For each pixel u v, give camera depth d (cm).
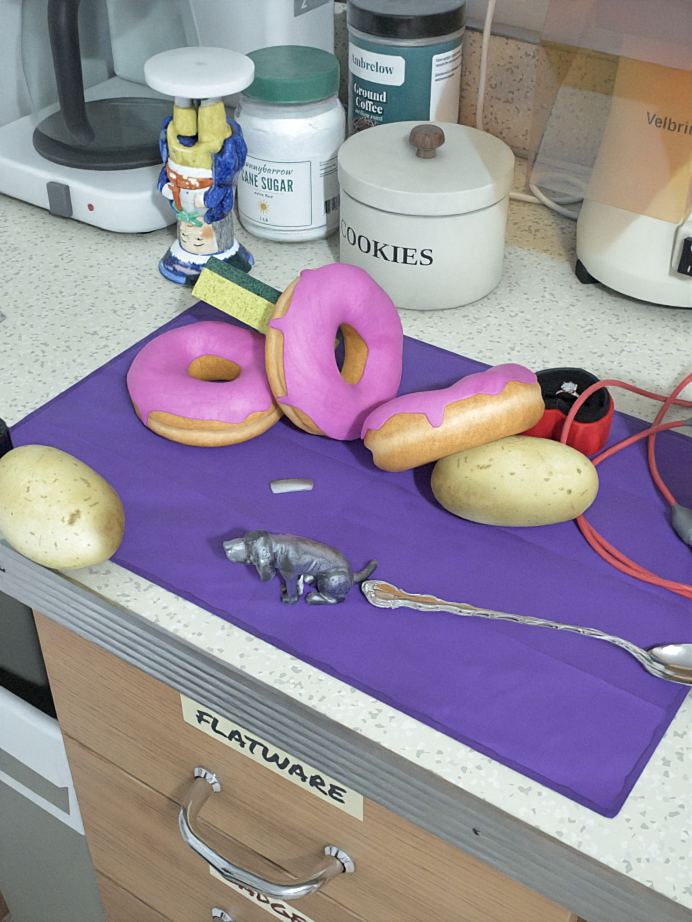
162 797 75.8
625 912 48.8
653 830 49.7
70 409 73.4
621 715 54.5
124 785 78.2
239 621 59.2
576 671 56.6
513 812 50.4
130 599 60.5
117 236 91.7
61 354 78.5
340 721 54.3
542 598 60.5
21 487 60.3
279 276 86.7
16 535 60.2
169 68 77.8
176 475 68.3
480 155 81.8
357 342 70.3
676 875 48.0
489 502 61.5
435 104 95.5
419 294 81.9
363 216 80.3
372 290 68.2
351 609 59.9
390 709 54.9
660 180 77.3
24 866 119.0
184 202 82.8
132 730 73.1
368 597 60.0
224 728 66.1
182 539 64.0
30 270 87.5
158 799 76.3
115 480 68.0
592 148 99.6
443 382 75.8
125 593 60.9
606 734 53.6
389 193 77.7
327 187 88.4
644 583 61.3
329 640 58.2
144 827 80.0
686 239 76.7
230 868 65.2
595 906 49.8
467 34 100.6
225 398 68.0
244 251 87.4
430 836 59.8
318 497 66.8
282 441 70.9
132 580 61.6
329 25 99.5
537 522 62.5
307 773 63.4
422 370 76.9
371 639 58.3
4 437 67.6
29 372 76.8
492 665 56.9
